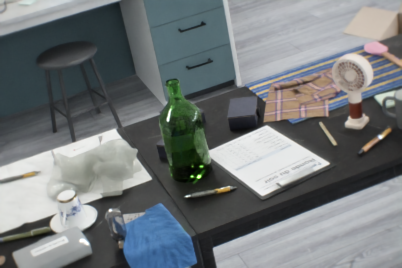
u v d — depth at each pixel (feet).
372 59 8.154
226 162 6.849
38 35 14.223
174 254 5.948
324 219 9.948
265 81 8.155
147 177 6.895
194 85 13.505
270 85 8.056
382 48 8.231
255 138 7.132
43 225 6.523
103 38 14.685
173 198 6.515
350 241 9.454
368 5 16.256
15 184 7.230
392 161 6.406
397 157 6.425
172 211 6.343
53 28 14.270
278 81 8.104
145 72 14.303
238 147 7.044
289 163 6.636
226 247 9.814
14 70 14.322
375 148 6.613
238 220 6.087
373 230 9.559
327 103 7.459
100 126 13.565
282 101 7.666
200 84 13.539
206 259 6.131
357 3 16.477
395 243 9.261
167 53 13.087
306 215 10.098
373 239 9.405
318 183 6.304
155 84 13.811
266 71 14.293
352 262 9.103
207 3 12.985
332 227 9.768
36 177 7.273
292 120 7.303
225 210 6.212
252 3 17.720
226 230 6.096
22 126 14.173
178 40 13.064
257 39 15.748
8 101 14.514
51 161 7.500
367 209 9.964
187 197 6.449
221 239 6.114
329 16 16.121
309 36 15.377
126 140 7.605
